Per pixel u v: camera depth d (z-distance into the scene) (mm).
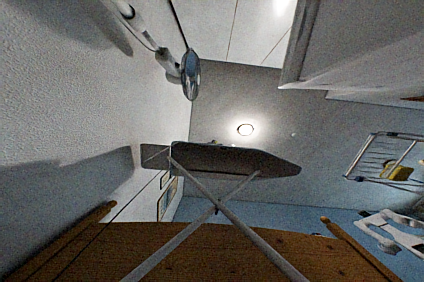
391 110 2215
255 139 2415
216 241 456
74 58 376
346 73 441
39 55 305
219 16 902
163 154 779
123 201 737
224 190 2881
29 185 327
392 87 585
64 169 402
